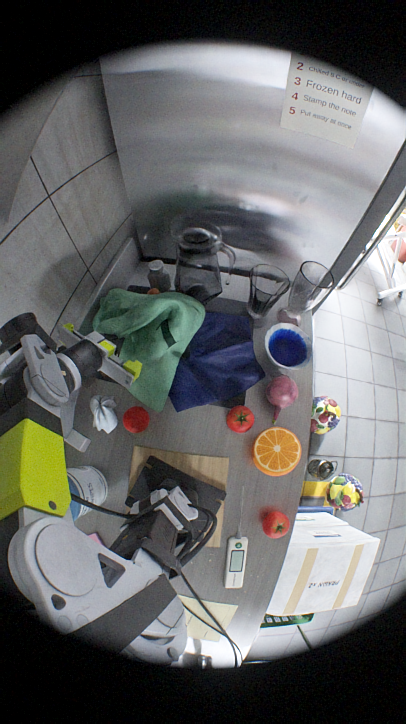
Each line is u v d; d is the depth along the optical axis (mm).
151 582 79
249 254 545
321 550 465
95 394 456
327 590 382
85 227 364
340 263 481
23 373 137
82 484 290
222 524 349
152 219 491
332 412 1023
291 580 422
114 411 442
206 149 300
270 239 480
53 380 157
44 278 301
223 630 215
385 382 1351
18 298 255
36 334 170
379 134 164
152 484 365
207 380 468
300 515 825
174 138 283
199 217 466
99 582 54
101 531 327
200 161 327
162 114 234
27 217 217
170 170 354
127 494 361
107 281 482
